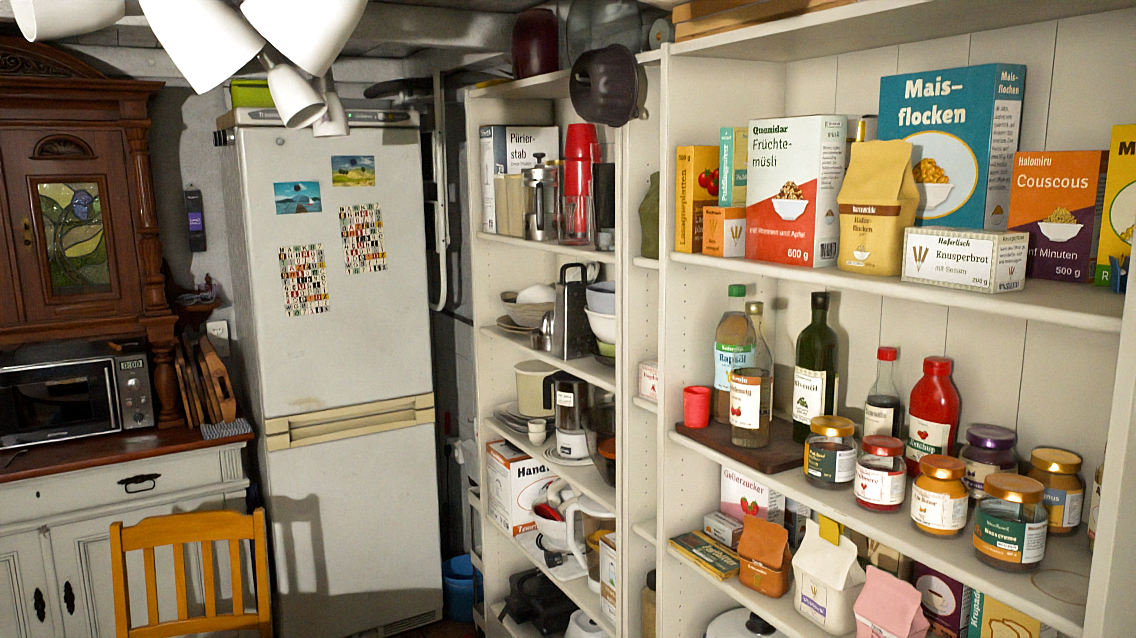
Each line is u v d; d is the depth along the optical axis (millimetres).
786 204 1225
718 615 1661
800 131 1185
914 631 1135
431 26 2158
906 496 1199
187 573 2678
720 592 1653
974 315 1221
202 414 2704
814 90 1451
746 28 1200
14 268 2493
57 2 898
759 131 1257
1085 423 1093
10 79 2298
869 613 1175
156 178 2918
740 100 1466
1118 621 845
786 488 1241
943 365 1210
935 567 1014
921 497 1070
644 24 1908
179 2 767
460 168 3084
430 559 3002
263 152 2476
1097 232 999
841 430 1210
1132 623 863
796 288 1544
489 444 2375
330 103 1930
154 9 768
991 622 1163
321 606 2816
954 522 1055
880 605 1170
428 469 2937
